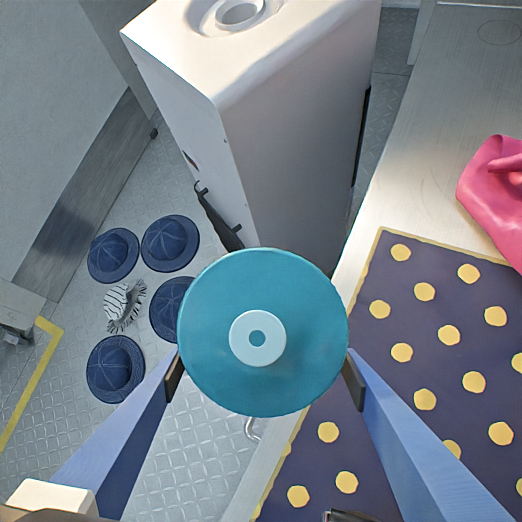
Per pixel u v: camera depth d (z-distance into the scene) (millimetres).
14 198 1275
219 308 135
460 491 68
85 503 74
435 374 305
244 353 118
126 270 1570
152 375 140
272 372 129
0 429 1571
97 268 1607
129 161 1727
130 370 1375
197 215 1538
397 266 347
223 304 135
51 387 1537
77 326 1590
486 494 66
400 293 338
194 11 510
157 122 1829
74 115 1356
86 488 81
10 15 1004
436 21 421
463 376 295
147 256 1552
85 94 1360
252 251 135
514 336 287
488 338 295
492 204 307
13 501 74
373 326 339
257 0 478
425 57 411
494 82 366
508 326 292
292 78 439
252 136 489
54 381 1541
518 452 260
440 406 295
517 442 263
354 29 422
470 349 299
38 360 1613
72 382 1504
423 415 298
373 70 1438
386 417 98
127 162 1718
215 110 429
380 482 294
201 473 1185
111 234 1565
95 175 1573
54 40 1158
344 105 539
